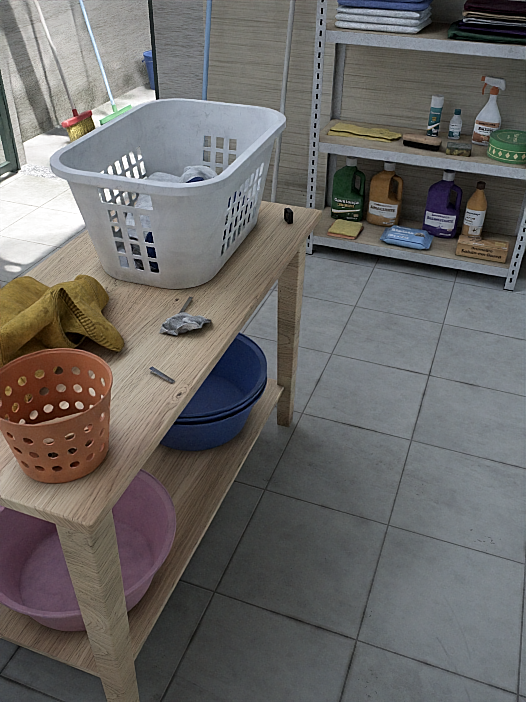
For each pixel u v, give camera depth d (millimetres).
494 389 2246
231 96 3100
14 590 1376
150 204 1452
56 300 1101
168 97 3213
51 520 902
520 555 1695
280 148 2928
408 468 1939
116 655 1144
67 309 1144
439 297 2734
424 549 1706
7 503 918
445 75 2734
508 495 1860
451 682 1424
